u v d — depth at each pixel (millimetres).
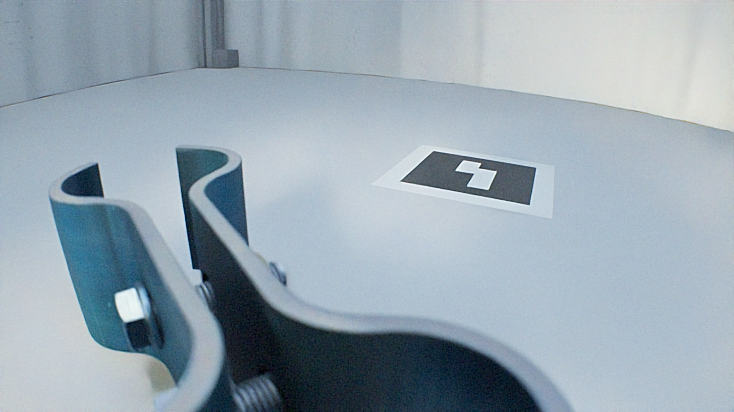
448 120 400
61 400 87
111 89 578
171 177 234
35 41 518
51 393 88
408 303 136
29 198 199
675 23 497
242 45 821
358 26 711
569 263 161
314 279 147
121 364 102
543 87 616
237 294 75
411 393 60
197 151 130
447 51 660
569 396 99
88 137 318
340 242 172
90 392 91
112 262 95
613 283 148
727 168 313
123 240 91
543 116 453
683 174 284
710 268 156
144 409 89
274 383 71
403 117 403
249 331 74
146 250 73
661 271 155
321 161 269
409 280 148
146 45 707
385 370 58
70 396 88
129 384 96
